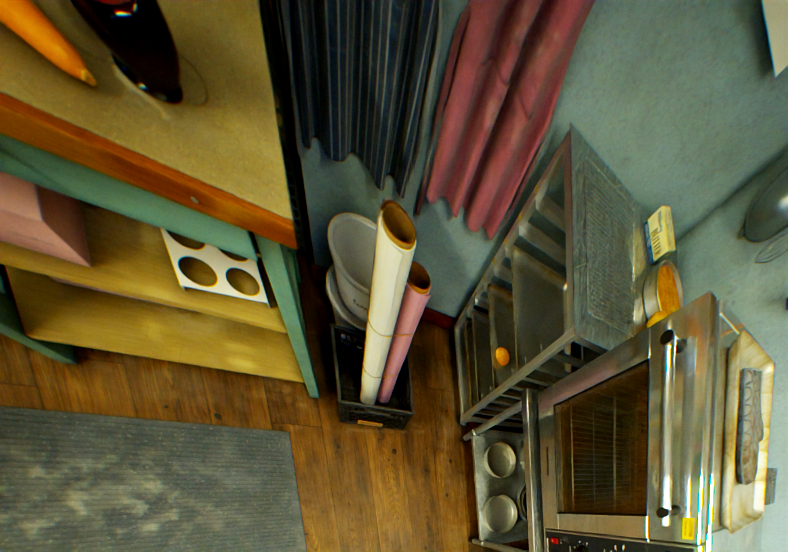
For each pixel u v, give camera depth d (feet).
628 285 2.710
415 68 1.827
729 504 1.841
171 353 2.601
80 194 1.210
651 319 2.819
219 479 3.201
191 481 3.067
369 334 2.431
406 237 1.661
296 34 1.657
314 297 3.603
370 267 2.723
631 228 2.663
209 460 3.140
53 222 1.491
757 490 2.407
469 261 3.458
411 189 2.624
